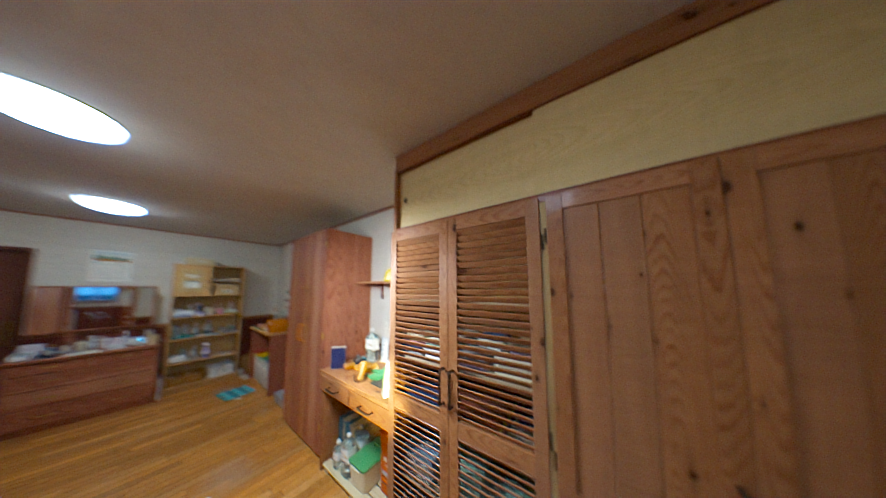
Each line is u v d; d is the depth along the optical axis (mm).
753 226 466
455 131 1045
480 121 963
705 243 509
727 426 466
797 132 456
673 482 512
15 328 2020
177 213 2244
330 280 1865
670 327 539
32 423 1887
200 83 807
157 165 1349
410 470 1123
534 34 663
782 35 474
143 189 1677
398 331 1216
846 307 393
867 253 383
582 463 625
